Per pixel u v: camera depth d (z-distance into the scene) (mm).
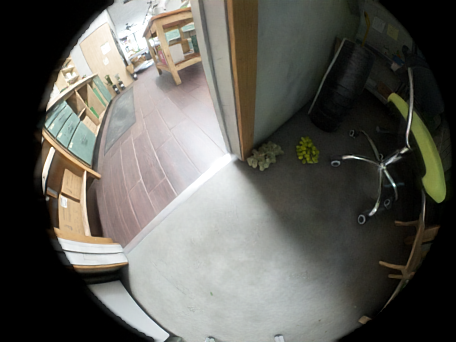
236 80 216
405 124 144
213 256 367
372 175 503
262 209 467
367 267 224
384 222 336
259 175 541
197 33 144
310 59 378
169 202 475
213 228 428
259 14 118
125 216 408
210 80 254
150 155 608
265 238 406
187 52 1229
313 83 627
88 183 435
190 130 690
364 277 191
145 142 663
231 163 573
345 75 346
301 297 236
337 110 508
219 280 308
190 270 322
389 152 586
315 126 692
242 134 388
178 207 466
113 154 628
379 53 449
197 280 299
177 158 593
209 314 188
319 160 571
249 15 104
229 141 505
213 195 498
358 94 377
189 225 429
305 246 374
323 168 547
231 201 486
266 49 209
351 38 598
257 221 442
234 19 101
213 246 389
